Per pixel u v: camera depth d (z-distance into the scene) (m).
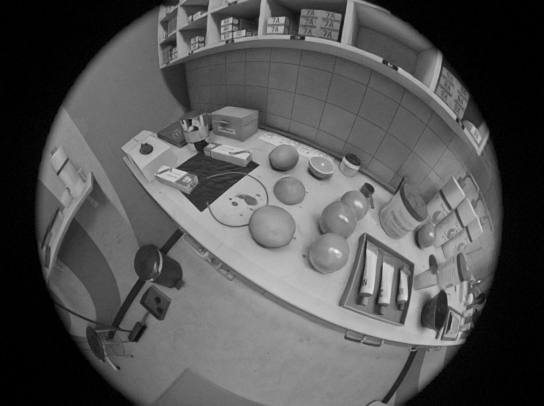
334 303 0.228
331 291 0.242
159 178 0.340
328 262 0.216
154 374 0.383
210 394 0.419
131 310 0.706
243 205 0.335
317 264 0.230
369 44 0.126
